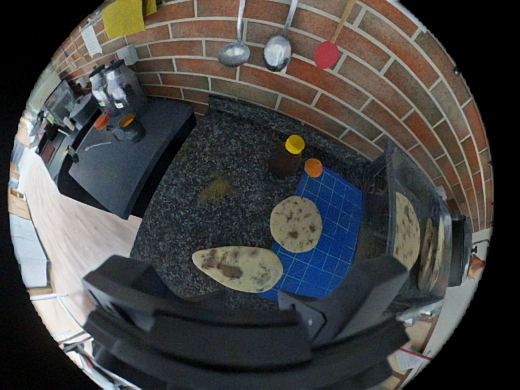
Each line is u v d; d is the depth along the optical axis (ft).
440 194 0.996
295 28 0.615
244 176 1.420
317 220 1.359
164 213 1.226
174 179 1.329
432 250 0.610
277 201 1.388
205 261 1.120
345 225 1.393
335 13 0.373
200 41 0.868
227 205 1.321
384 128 1.041
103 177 1.250
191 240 1.195
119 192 1.239
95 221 3.379
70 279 2.371
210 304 0.257
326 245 1.309
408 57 0.333
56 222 2.822
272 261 1.194
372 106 0.929
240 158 1.472
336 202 1.455
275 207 1.349
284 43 0.634
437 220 0.847
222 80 1.303
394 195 0.547
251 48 0.888
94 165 1.268
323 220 1.379
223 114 1.626
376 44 0.434
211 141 1.494
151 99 1.662
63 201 3.183
